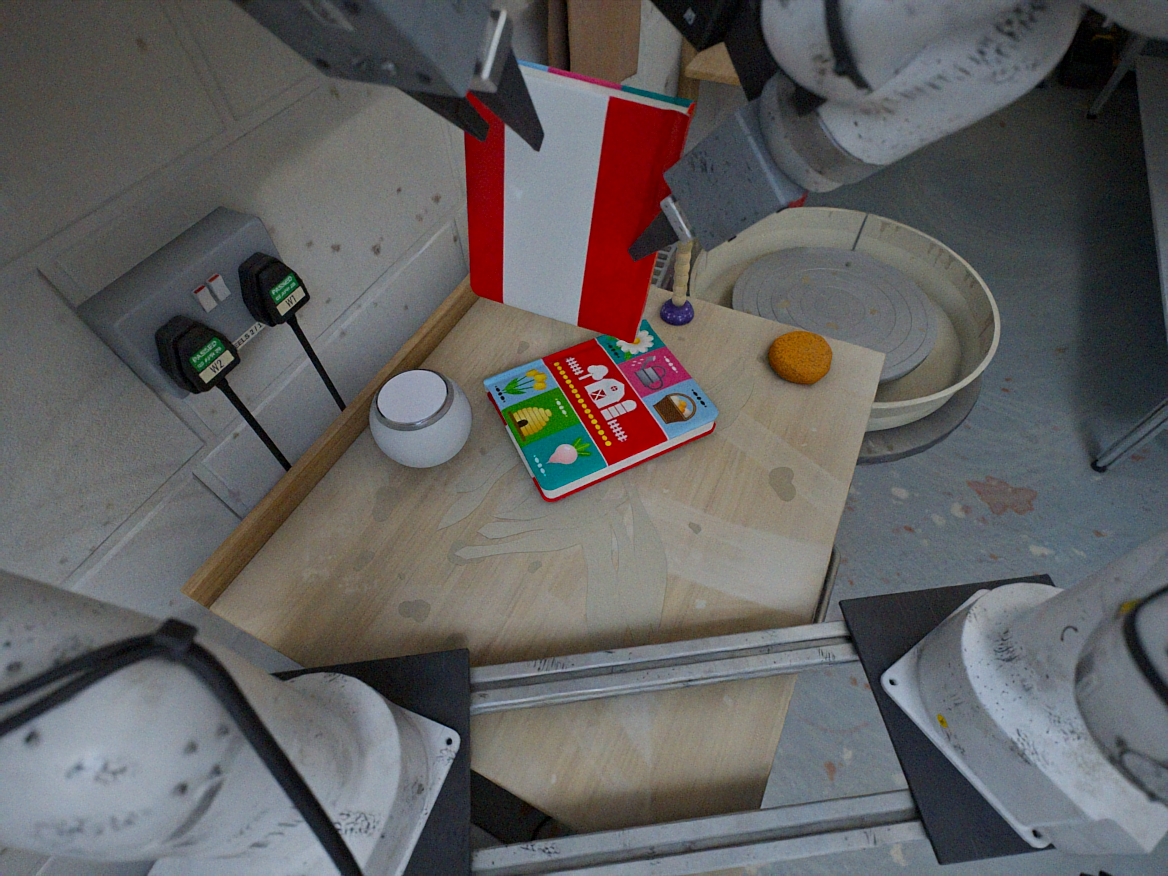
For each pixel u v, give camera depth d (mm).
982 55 228
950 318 1087
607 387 633
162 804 202
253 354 591
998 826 391
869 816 406
